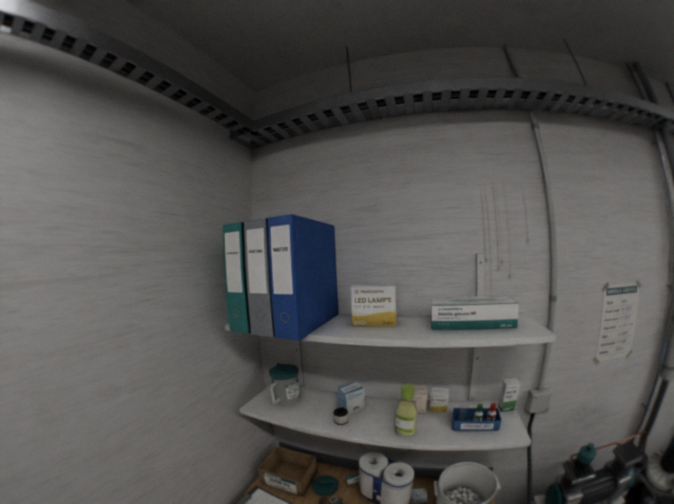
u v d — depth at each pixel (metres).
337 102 0.699
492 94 0.573
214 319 0.792
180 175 0.659
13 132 0.165
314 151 0.903
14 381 0.171
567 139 0.583
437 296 0.779
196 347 0.702
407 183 0.796
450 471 0.651
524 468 0.646
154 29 0.430
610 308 0.549
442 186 0.758
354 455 0.901
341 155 0.868
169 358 0.597
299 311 0.609
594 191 0.562
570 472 0.384
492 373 0.717
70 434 0.258
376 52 0.772
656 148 0.399
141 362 0.506
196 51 0.621
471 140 0.713
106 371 0.403
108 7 0.249
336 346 0.905
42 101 0.210
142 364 0.508
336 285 0.861
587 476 0.327
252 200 1.007
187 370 0.652
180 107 0.618
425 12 0.537
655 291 0.454
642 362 0.467
